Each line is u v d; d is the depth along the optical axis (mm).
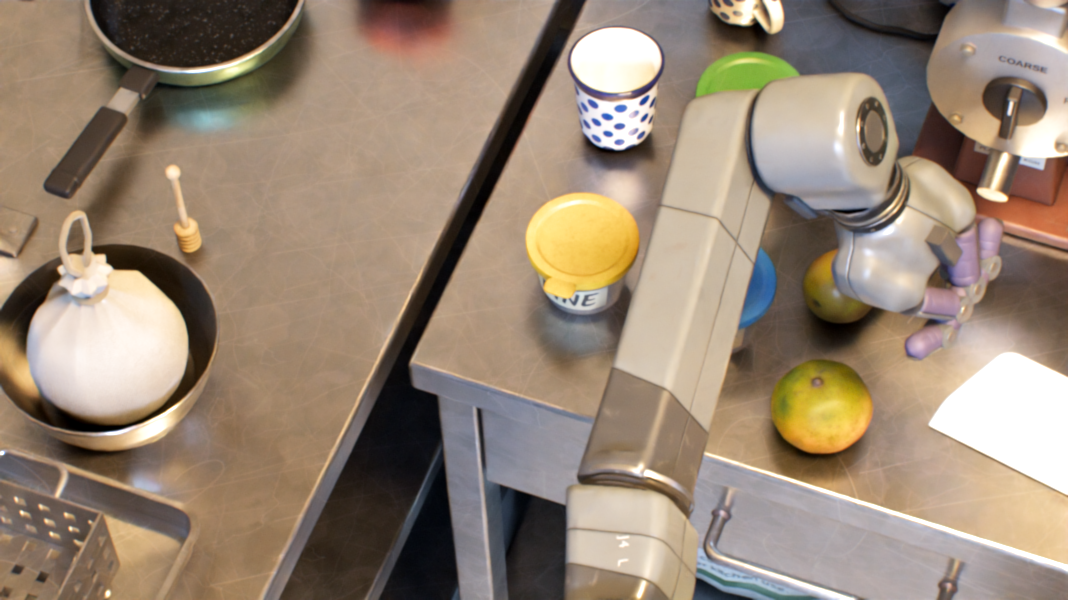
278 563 2034
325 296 2176
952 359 2121
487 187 2670
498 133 2281
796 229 2200
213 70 2266
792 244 2191
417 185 2239
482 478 2291
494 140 2275
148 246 2212
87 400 2043
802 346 2133
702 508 2181
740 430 2088
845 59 2303
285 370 2136
